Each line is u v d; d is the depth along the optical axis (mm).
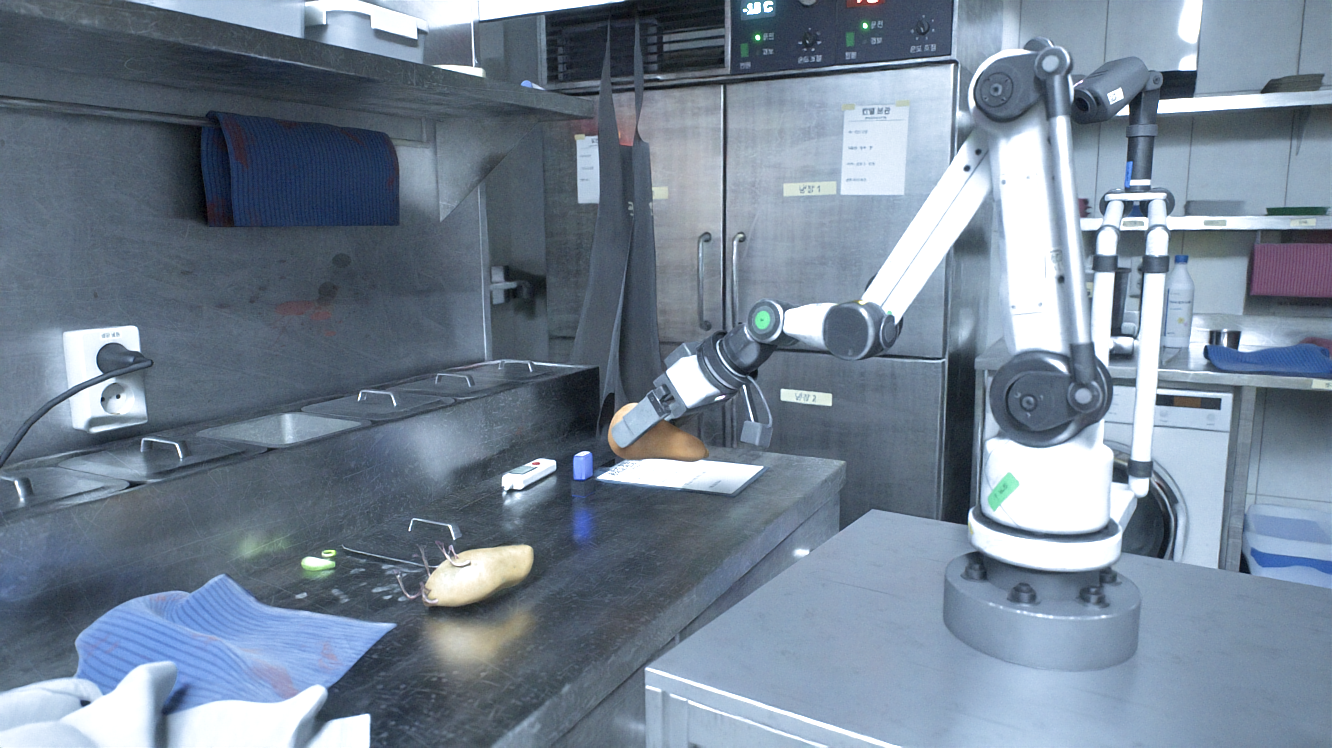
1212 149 2720
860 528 1071
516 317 3091
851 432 2549
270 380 1310
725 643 781
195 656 749
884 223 2423
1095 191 2880
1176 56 2727
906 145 2366
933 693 695
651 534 1116
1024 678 717
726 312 2673
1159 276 868
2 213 988
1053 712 667
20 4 755
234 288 1248
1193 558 2392
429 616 887
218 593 867
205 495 951
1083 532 740
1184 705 675
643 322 1639
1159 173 2792
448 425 1284
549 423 1507
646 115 2699
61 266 1046
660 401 988
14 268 1002
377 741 673
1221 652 757
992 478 773
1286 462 2748
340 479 1114
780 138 2520
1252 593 875
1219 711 666
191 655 750
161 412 1166
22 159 1002
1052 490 735
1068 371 723
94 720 595
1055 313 737
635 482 1329
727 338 969
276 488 1031
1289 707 671
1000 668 733
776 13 2469
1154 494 2375
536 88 1395
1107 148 2847
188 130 1173
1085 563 732
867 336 852
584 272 2879
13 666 796
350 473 1127
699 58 2597
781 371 2620
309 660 791
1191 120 2733
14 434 1014
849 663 744
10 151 991
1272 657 747
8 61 968
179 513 927
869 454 2534
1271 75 2627
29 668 790
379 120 1461
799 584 907
